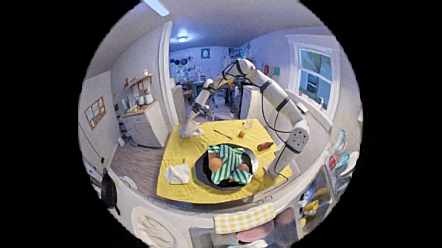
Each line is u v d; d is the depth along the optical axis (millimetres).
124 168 624
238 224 98
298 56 587
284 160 284
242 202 691
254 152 528
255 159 439
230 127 759
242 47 2482
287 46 649
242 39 1763
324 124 381
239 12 359
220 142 612
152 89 1096
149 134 1098
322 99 379
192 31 1113
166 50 806
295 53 578
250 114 1632
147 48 594
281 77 1175
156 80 1031
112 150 609
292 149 240
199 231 64
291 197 129
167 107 1323
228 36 1635
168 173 355
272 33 760
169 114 1404
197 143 598
